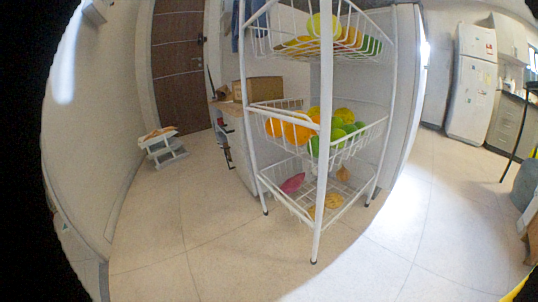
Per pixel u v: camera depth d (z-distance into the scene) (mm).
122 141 604
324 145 200
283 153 671
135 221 367
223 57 1460
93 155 245
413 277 261
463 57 929
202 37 1317
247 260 378
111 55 351
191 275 270
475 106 999
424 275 251
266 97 555
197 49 1364
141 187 603
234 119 519
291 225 537
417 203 571
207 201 622
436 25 1132
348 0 151
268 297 265
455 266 219
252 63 921
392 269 314
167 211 501
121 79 583
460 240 302
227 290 262
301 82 623
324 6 126
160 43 983
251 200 664
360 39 250
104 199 262
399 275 286
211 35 1408
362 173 648
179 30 1085
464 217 392
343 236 477
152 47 928
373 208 595
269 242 457
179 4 900
